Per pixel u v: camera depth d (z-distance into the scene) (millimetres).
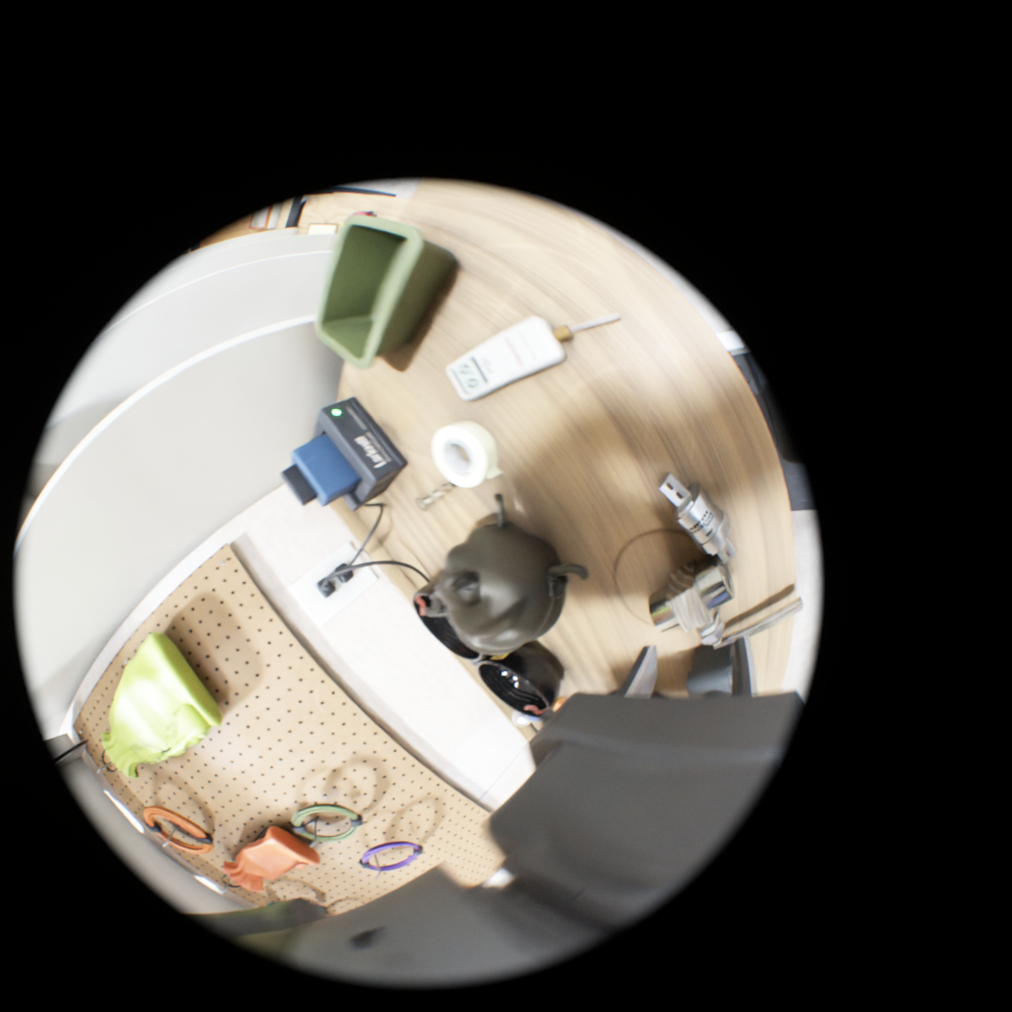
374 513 421
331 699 390
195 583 335
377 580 476
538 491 190
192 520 296
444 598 202
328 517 462
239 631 354
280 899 225
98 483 105
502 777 497
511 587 171
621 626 200
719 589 85
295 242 233
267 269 183
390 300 96
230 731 315
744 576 80
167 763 244
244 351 146
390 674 455
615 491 140
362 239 66
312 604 422
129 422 100
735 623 96
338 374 274
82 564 129
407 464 281
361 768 382
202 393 151
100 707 196
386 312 105
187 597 326
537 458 171
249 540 401
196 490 258
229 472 289
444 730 471
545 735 77
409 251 61
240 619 358
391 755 405
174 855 169
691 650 142
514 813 51
